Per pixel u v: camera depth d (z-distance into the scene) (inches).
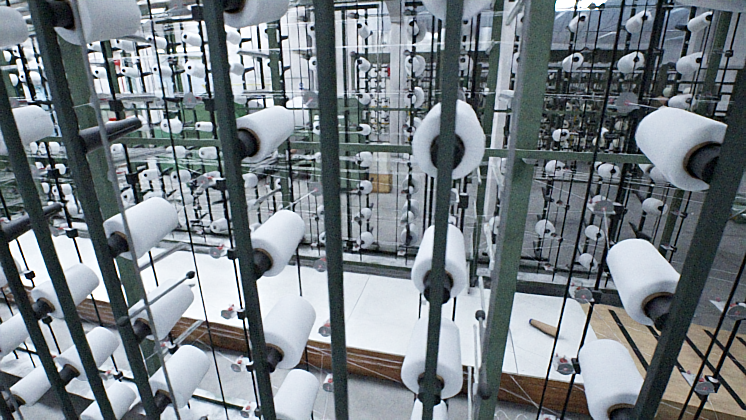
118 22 30.91
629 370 28.85
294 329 35.33
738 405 64.38
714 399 65.38
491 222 121.08
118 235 34.73
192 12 40.36
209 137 217.07
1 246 37.22
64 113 28.64
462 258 28.39
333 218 25.40
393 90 311.96
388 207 193.01
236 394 75.61
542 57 35.80
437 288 25.32
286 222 33.87
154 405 40.38
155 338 35.58
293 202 42.40
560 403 70.38
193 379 43.79
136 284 63.62
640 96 32.82
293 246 33.37
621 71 99.54
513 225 42.28
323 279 106.18
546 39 35.18
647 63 31.81
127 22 31.88
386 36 384.53
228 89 24.65
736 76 198.97
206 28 23.12
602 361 30.16
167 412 66.03
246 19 25.29
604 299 108.30
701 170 19.79
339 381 30.50
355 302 94.78
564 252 139.58
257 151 28.08
